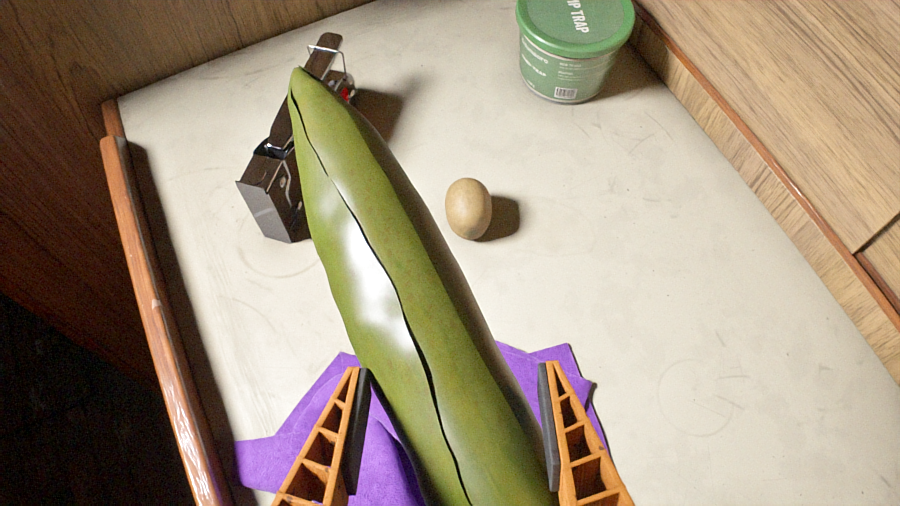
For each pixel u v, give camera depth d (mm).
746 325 519
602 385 499
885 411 482
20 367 1398
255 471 461
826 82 452
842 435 475
